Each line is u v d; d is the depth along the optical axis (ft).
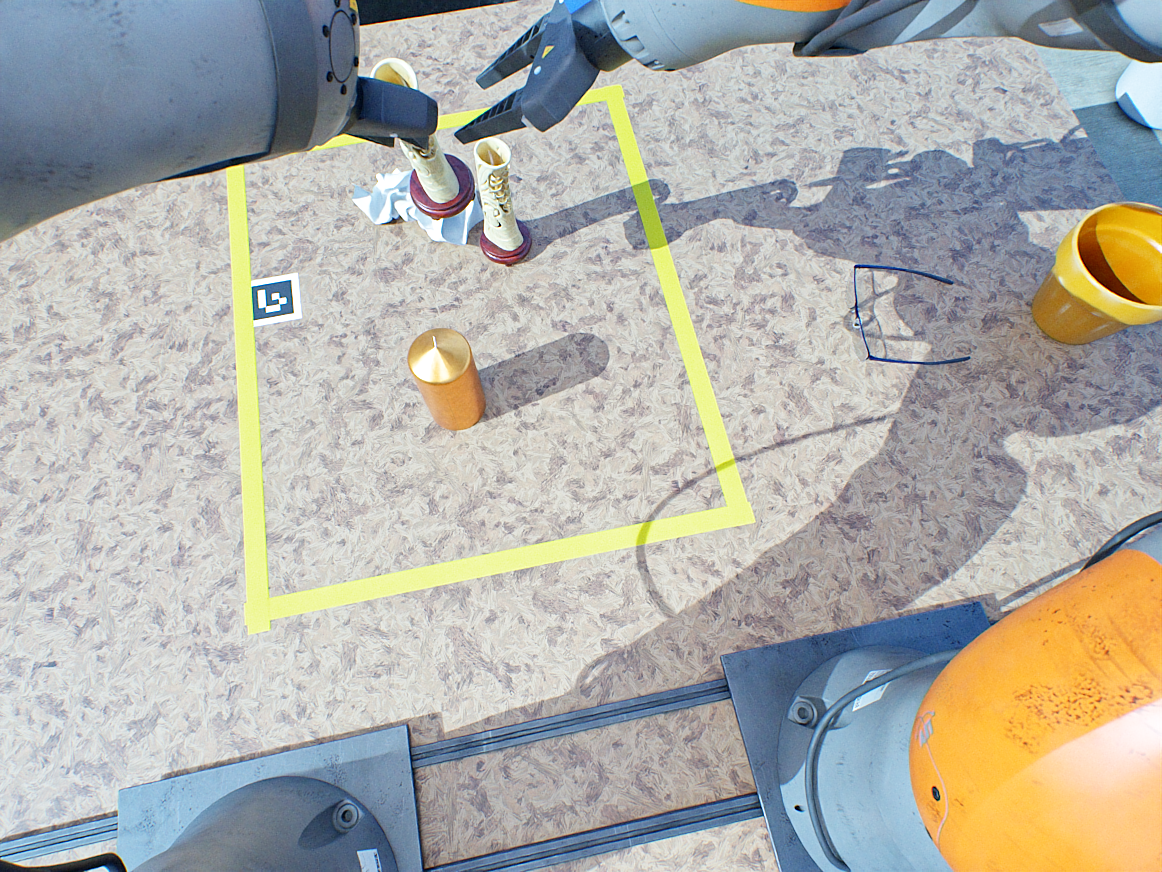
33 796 2.480
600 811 2.430
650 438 2.912
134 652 2.644
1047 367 2.996
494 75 2.070
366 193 3.338
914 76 3.578
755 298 3.140
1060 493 2.802
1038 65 3.586
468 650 2.624
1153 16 0.984
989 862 1.200
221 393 3.016
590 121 3.514
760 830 2.402
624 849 2.389
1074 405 2.933
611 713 2.487
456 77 3.630
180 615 2.688
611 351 3.058
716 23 1.465
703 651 2.610
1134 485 2.809
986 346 3.036
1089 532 2.745
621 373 3.020
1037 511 2.777
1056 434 2.889
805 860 2.294
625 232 3.277
